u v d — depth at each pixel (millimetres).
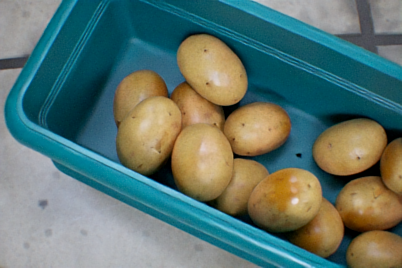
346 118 648
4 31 716
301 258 483
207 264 645
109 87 687
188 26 616
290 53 576
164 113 575
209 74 579
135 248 650
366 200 588
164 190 497
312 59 566
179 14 601
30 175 671
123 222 657
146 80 631
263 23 543
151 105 575
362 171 660
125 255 648
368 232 593
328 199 652
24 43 712
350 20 716
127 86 630
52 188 667
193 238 652
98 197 664
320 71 579
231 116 615
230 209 583
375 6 721
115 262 646
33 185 668
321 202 547
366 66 527
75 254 648
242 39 591
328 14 718
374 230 600
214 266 644
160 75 690
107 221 657
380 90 559
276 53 586
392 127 616
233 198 579
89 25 593
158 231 654
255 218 561
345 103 616
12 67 707
